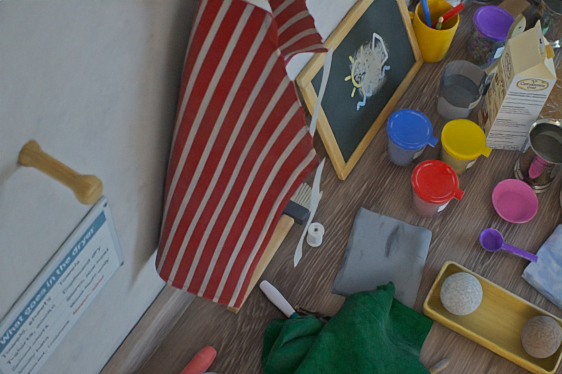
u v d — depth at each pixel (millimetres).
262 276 1260
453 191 1271
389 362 1153
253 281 1235
